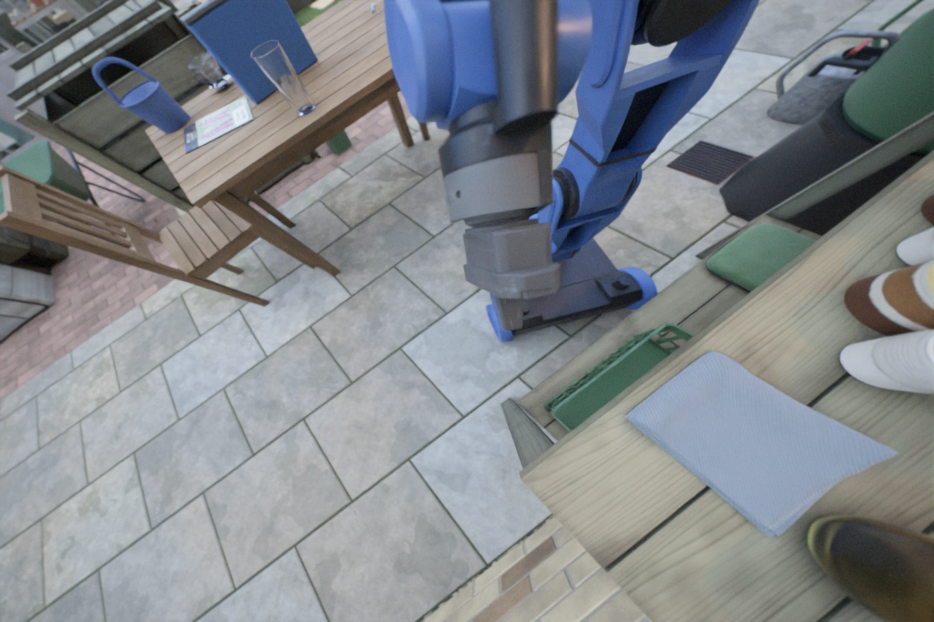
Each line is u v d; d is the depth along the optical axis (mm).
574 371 749
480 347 1129
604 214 637
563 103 1563
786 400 239
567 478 261
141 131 1337
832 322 260
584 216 652
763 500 220
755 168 1001
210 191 774
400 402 1118
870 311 245
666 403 255
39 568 1211
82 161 2934
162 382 1461
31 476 1422
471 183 185
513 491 913
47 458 1444
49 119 1236
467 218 203
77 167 1935
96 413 1487
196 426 1304
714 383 253
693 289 758
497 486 929
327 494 1047
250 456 1184
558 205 571
